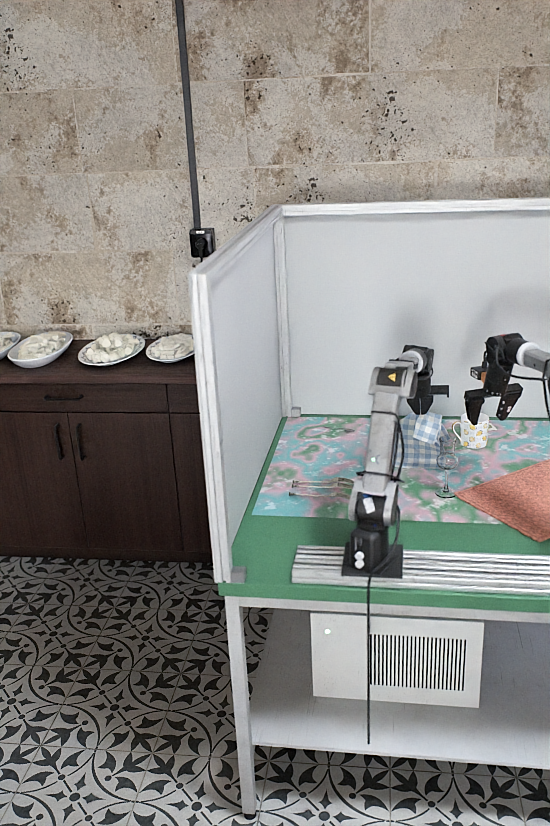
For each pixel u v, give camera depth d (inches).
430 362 76.41
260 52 106.23
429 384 79.56
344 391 100.73
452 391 98.54
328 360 99.50
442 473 85.00
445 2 101.19
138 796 81.66
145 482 115.23
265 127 109.72
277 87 107.55
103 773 84.68
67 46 109.11
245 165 112.12
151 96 110.21
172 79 108.93
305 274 95.81
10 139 114.91
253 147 110.95
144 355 115.62
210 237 114.29
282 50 105.81
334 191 111.83
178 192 114.67
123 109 111.27
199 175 113.35
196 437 111.39
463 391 98.33
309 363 100.03
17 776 84.83
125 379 107.65
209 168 112.97
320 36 104.60
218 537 66.02
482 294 93.48
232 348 72.18
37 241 120.22
